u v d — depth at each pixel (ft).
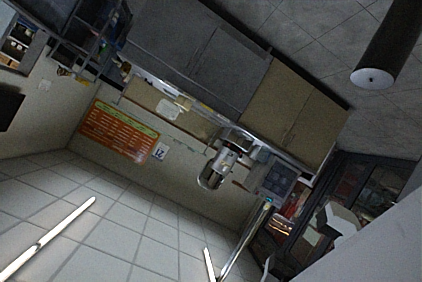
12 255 5.008
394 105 5.549
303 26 4.717
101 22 9.753
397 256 0.172
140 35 5.146
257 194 6.932
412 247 0.165
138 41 5.155
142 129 13.978
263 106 6.061
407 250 0.167
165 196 14.859
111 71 13.212
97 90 13.205
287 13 4.618
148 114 13.967
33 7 6.193
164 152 14.427
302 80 6.180
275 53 6.195
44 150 11.124
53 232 6.128
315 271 0.259
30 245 5.539
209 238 12.351
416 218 0.175
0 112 6.829
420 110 5.183
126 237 8.119
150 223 10.202
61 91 9.760
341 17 4.007
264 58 5.942
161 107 7.315
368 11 3.619
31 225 6.174
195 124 7.607
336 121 6.556
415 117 5.534
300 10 4.361
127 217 9.555
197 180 15.135
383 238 0.195
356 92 5.908
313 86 6.267
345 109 6.784
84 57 9.978
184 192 15.072
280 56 6.171
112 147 13.774
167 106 7.347
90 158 13.650
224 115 5.938
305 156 6.510
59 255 5.739
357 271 0.201
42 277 4.922
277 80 6.041
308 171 6.584
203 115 7.235
